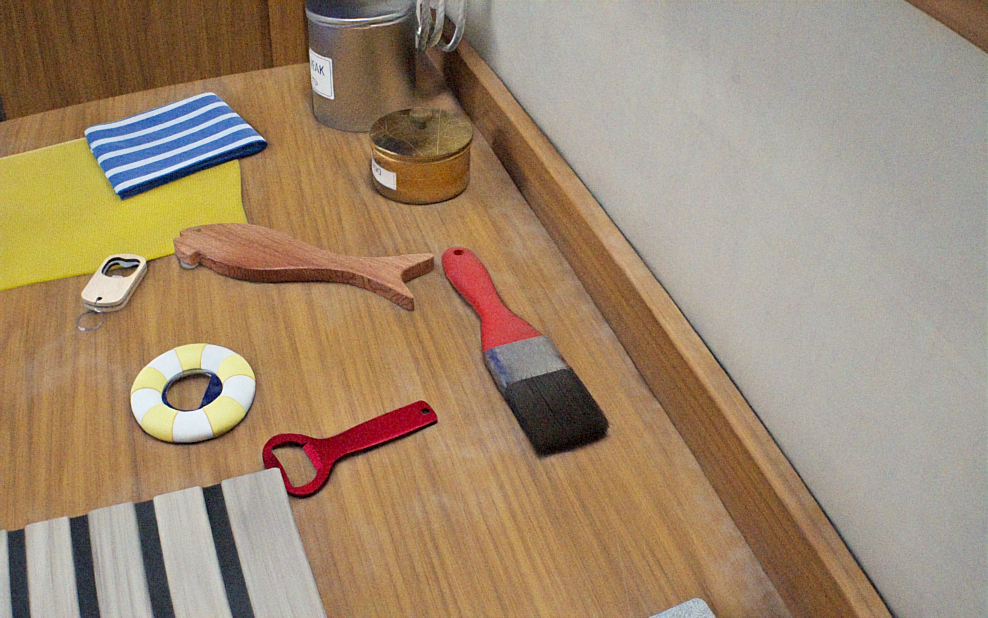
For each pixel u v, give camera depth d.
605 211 0.699
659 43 0.558
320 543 0.521
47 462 0.555
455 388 0.625
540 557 0.519
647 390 0.629
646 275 0.631
